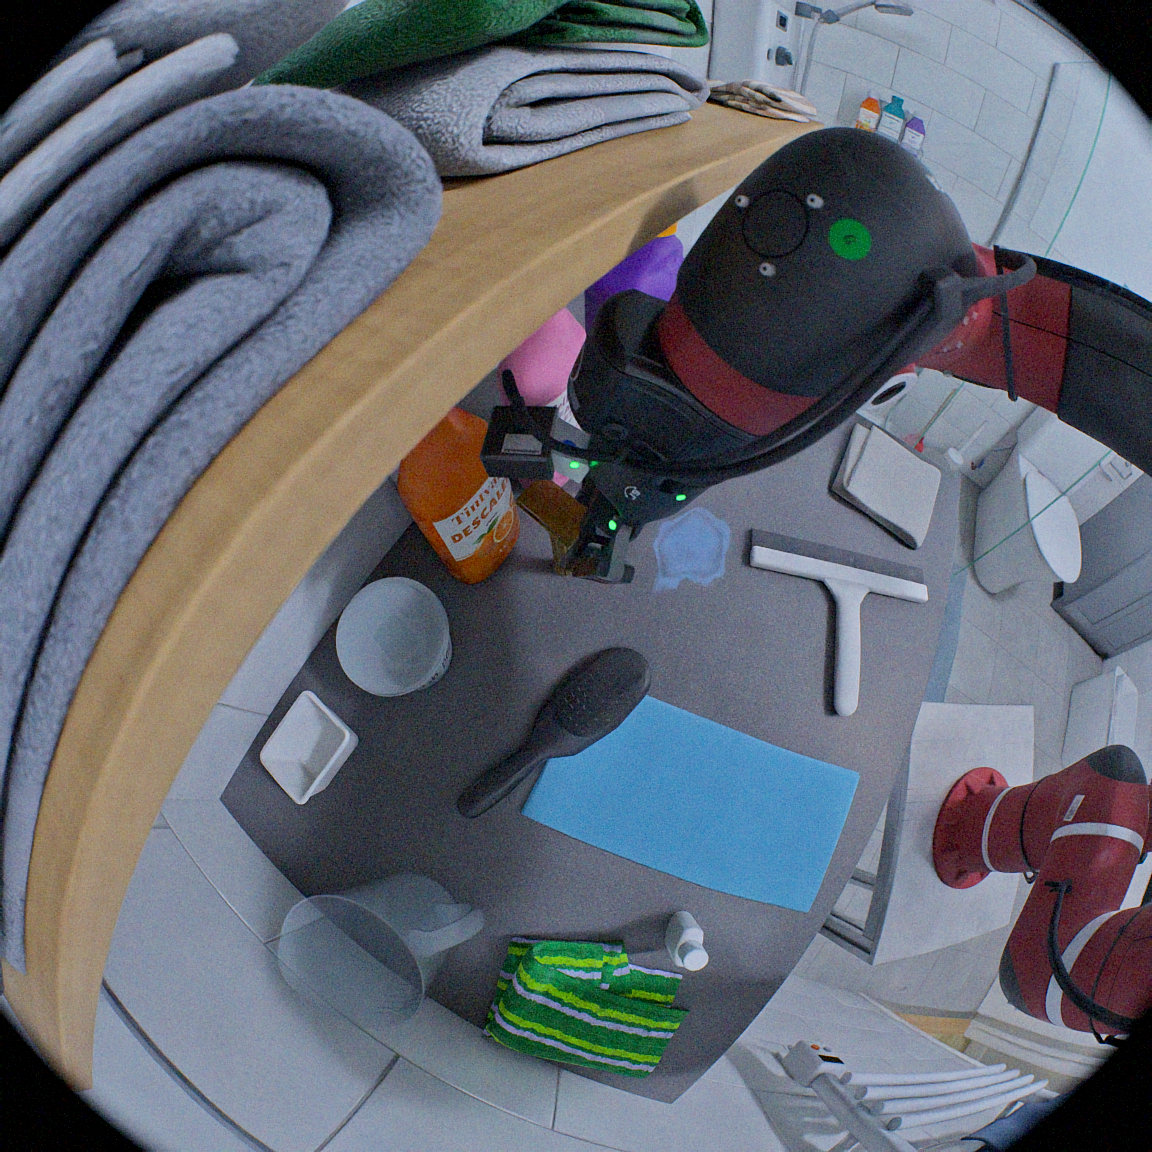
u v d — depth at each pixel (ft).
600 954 1.019
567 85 0.354
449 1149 0.335
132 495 0.183
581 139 0.437
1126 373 0.240
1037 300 0.360
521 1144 0.425
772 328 0.405
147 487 0.189
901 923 1.311
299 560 0.263
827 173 0.270
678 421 0.606
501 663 1.477
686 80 0.505
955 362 0.519
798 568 1.535
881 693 1.372
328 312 0.251
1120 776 0.530
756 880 1.136
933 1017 2.179
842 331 0.363
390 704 1.422
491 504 1.311
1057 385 0.391
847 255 0.303
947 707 1.752
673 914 1.116
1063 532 3.214
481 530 1.340
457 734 1.381
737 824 1.222
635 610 1.541
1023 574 3.726
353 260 0.253
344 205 0.262
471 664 1.478
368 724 1.392
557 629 1.521
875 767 1.264
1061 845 0.622
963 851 1.317
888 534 1.636
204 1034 0.307
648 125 0.502
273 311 0.224
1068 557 3.083
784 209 0.319
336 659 1.488
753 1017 0.908
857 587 1.498
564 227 0.334
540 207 0.359
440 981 1.013
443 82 0.295
